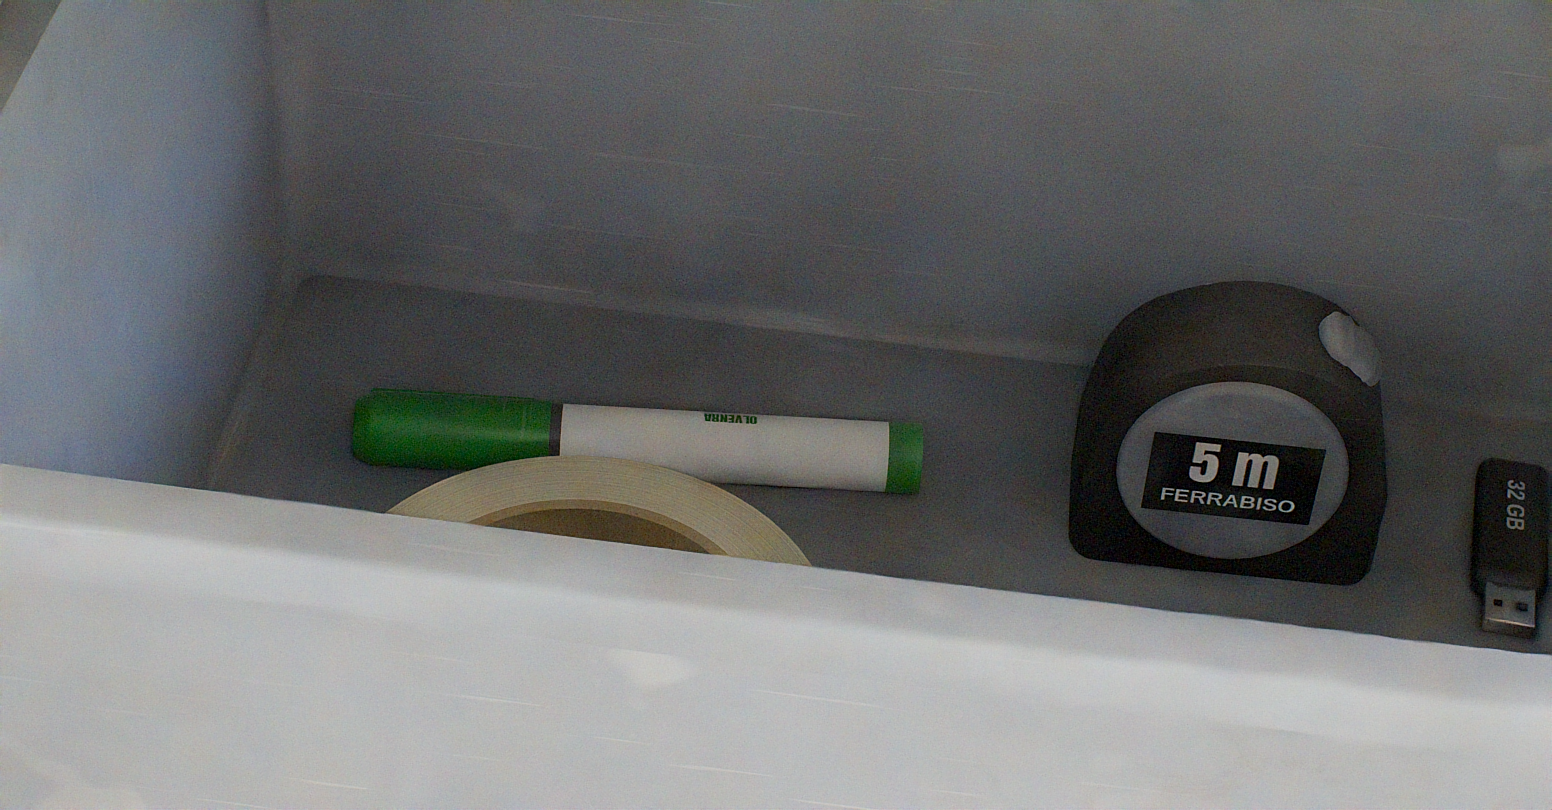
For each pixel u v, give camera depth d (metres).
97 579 0.479
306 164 0.783
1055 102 0.746
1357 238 0.761
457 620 0.475
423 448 0.736
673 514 0.704
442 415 0.736
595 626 0.472
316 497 0.737
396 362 0.777
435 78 0.763
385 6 0.751
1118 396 0.705
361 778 0.517
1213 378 0.695
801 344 0.791
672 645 0.473
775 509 0.744
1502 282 0.764
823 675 0.488
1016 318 0.789
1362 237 0.761
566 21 0.748
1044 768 0.496
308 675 0.502
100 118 0.613
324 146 0.780
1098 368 0.727
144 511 0.475
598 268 0.795
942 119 0.753
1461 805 0.491
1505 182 0.745
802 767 0.502
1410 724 0.466
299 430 0.755
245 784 0.522
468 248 0.796
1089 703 0.470
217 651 0.501
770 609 0.468
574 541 0.476
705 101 0.758
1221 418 0.698
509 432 0.736
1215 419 0.699
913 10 0.735
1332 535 0.723
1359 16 0.721
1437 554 0.745
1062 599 0.473
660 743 0.503
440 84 0.764
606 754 0.506
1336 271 0.768
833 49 0.744
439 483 0.707
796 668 0.473
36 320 0.586
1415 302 0.771
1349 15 0.721
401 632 0.493
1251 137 0.746
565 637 0.474
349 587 0.473
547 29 0.750
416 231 0.794
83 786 0.528
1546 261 0.759
